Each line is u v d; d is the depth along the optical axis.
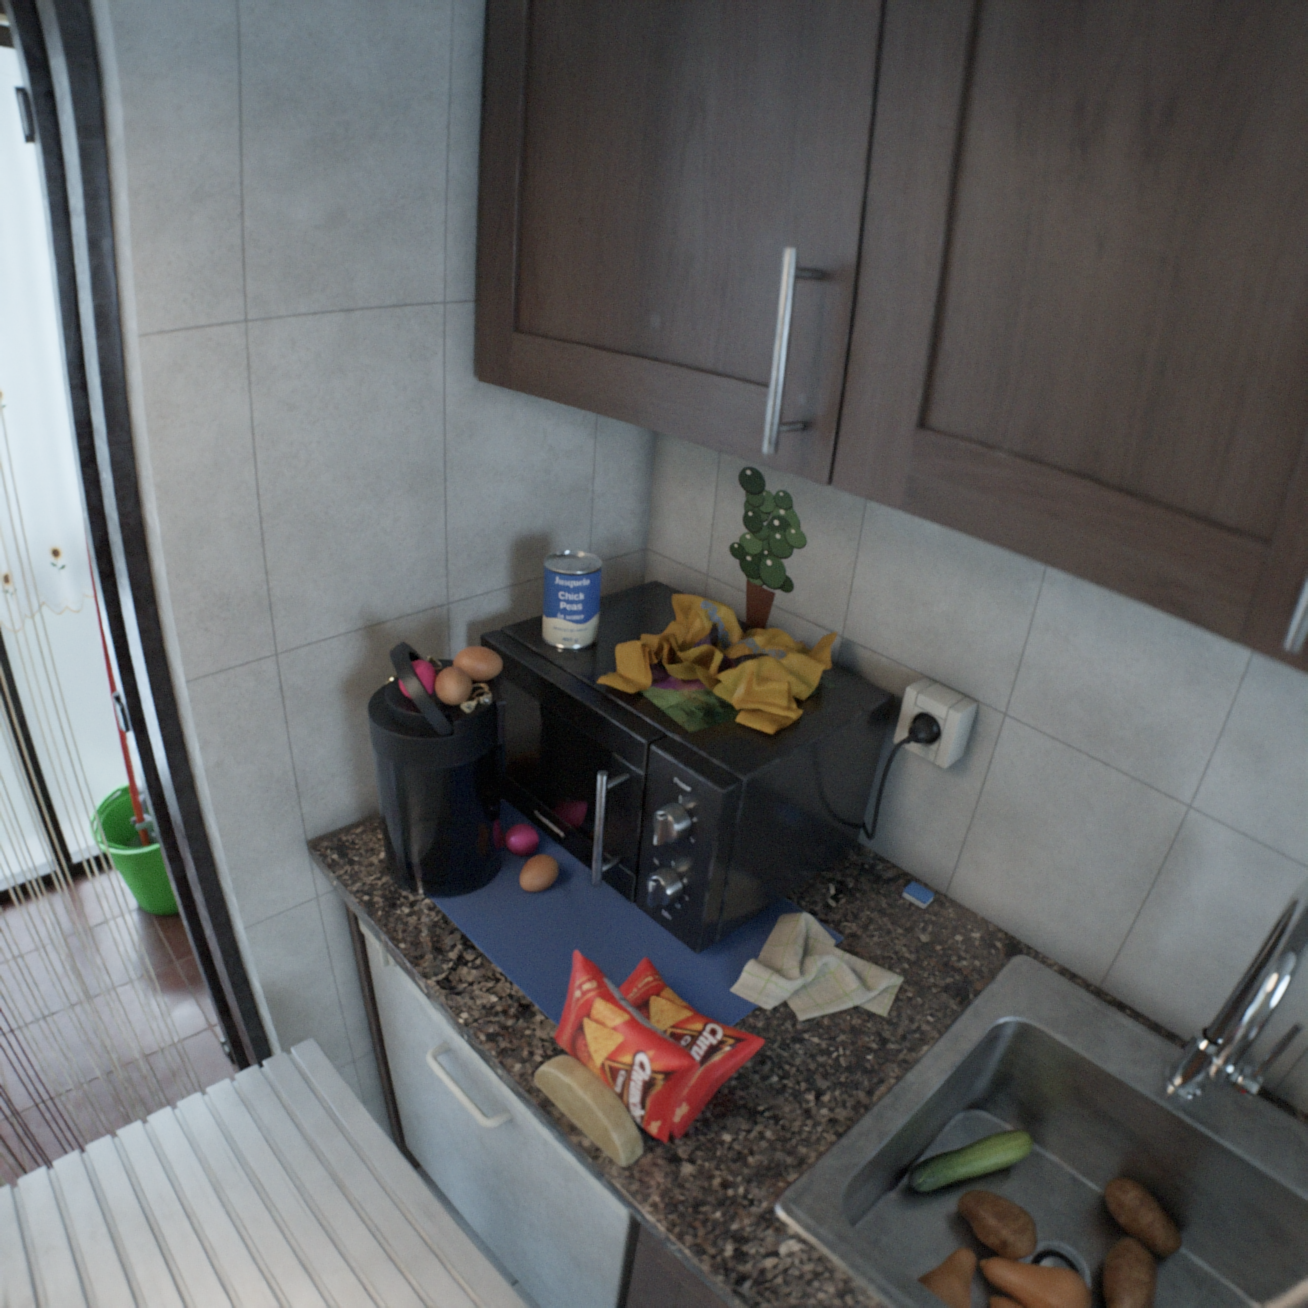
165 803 1.253
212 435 0.873
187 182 0.737
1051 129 0.488
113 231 0.774
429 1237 0.868
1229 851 0.821
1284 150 0.398
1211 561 0.497
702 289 0.764
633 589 1.328
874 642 1.129
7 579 1.748
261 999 1.257
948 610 1.030
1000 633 0.984
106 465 0.898
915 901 1.125
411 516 1.092
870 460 0.681
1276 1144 0.768
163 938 2.114
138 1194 0.863
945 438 0.625
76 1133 1.569
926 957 1.041
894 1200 0.903
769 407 0.688
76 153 0.720
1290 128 0.393
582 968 0.812
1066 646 0.922
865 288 0.633
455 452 1.097
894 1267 0.678
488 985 0.976
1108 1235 0.843
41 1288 0.756
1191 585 0.512
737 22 0.633
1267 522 0.467
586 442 1.236
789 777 0.979
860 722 1.050
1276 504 0.460
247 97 0.735
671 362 0.820
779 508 1.184
